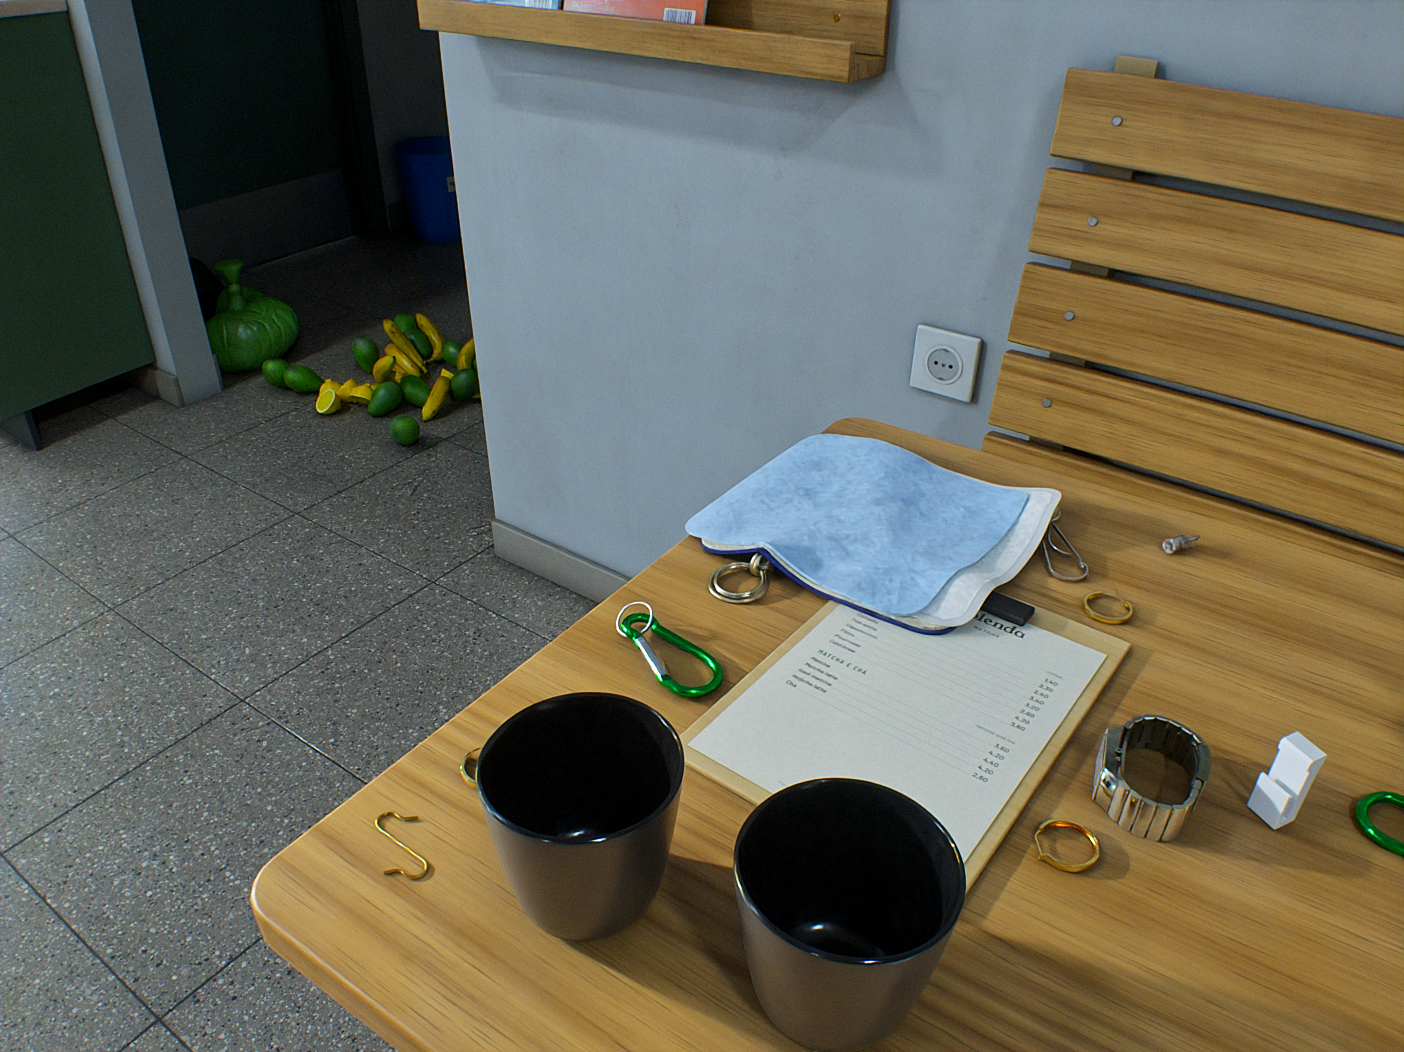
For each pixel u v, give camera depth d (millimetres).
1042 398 1126
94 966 1241
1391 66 872
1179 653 616
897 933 429
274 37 3111
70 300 2274
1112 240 1033
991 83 1085
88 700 1641
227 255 3234
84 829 1421
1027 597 661
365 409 2510
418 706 1643
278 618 1827
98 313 2337
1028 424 1144
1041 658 604
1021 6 1033
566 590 1905
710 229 1377
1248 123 930
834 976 356
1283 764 498
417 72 3515
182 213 3066
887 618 630
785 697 573
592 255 1520
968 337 1222
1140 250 1021
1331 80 904
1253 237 959
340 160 3454
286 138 3265
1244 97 924
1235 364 1004
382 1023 424
